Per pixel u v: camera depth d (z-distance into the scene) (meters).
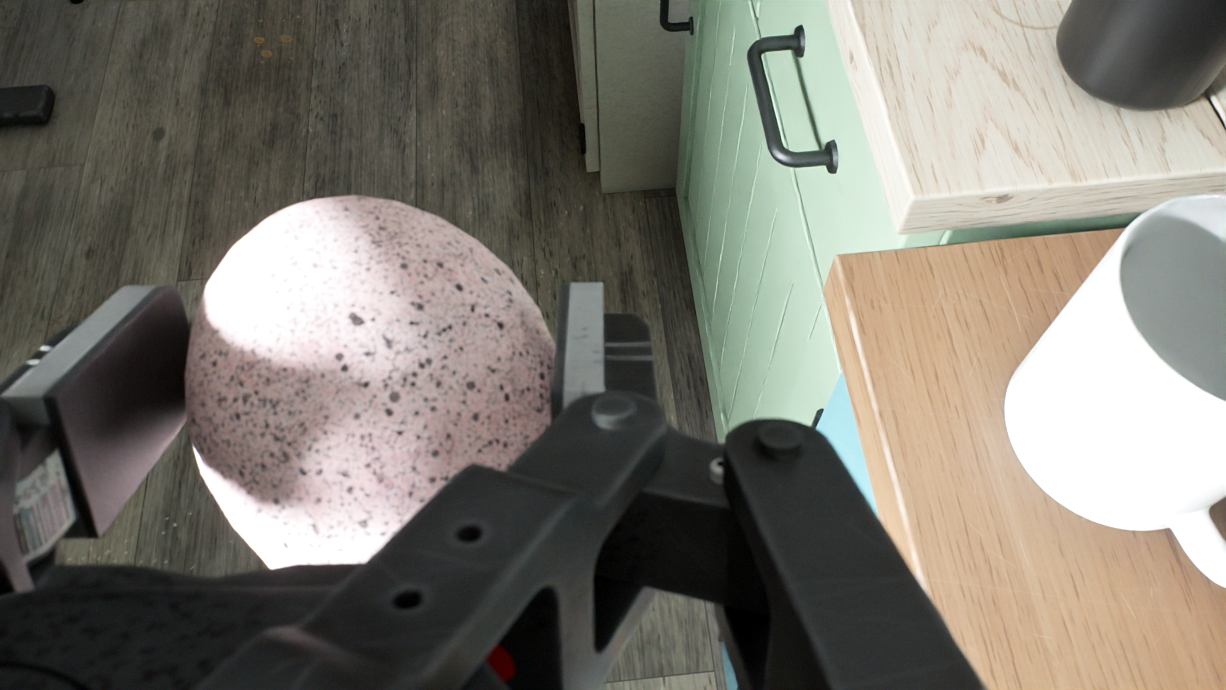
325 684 0.064
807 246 0.663
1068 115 0.442
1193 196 0.300
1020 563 0.339
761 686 0.098
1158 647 0.324
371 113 1.595
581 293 0.142
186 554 1.225
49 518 0.116
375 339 0.129
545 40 1.674
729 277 1.043
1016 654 0.323
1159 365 0.271
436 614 0.073
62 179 1.535
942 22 0.474
